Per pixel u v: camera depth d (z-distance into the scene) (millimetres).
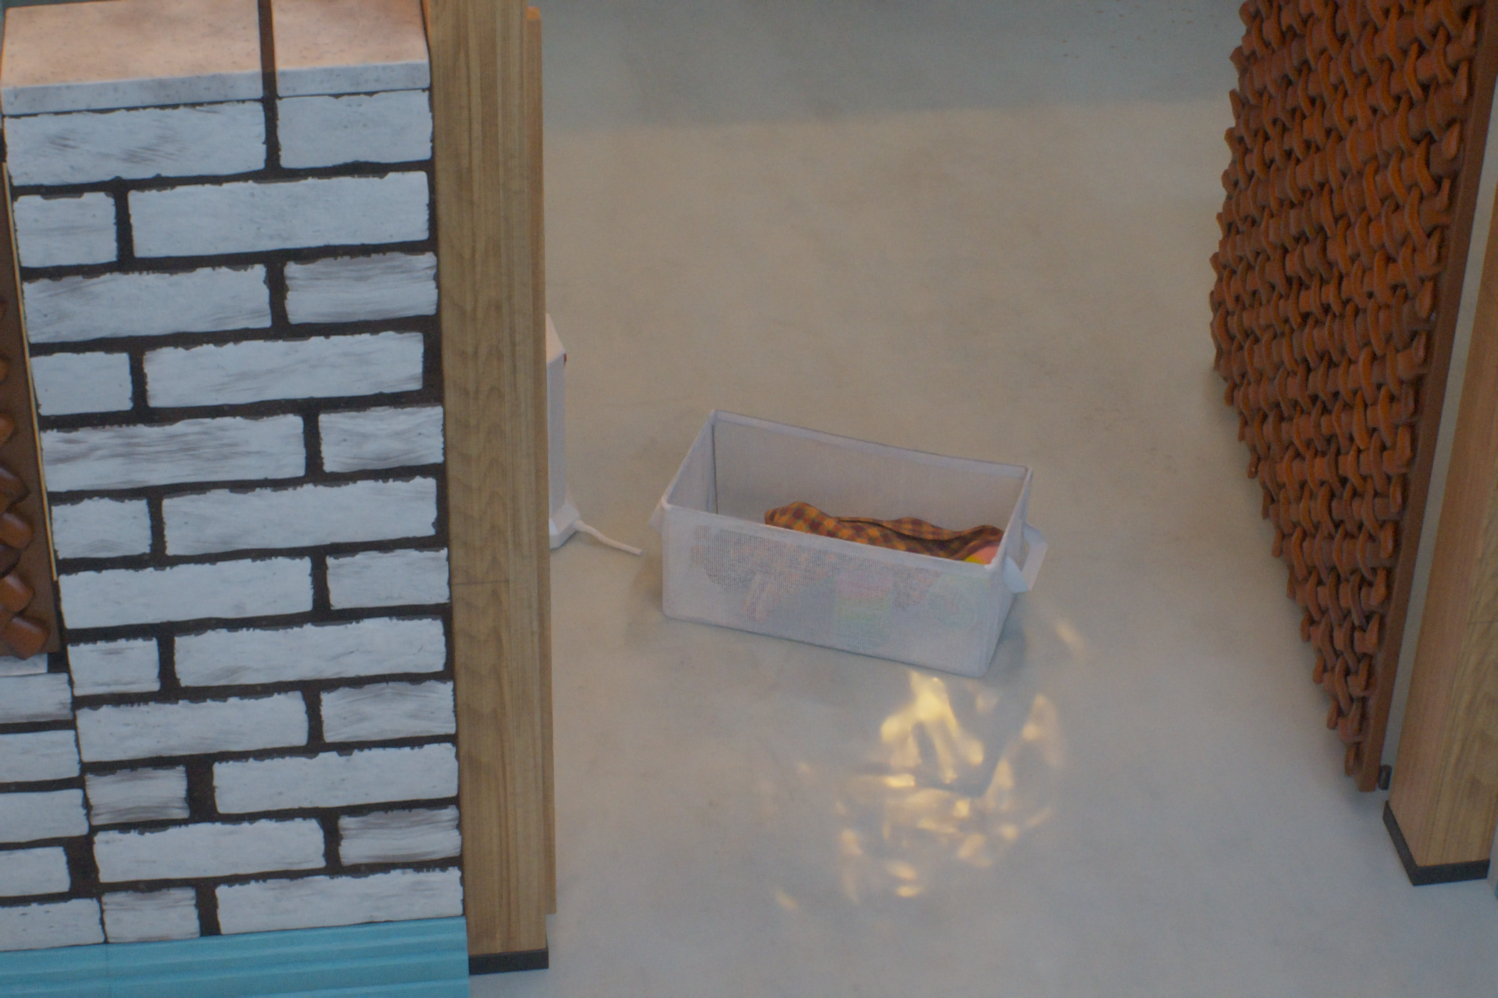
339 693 3127
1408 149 3313
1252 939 3470
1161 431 4247
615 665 3831
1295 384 3833
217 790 3175
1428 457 3347
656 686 3801
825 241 4614
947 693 3800
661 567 3987
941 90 4983
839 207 4692
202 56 2739
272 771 3171
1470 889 3538
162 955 3280
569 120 4884
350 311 2879
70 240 2794
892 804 3640
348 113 2763
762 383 4318
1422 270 3264
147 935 3269
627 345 4386
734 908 3497
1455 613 3355
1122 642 3884
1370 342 3505
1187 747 3728
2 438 2898
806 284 4520
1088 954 3448
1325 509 3703
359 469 2980
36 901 3229
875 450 4198
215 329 2868
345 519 3009
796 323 4439
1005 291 4517
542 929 3384
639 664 3833
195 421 2925
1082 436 4234
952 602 3863
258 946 3292
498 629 3146
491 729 3217
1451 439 4246
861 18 5172
